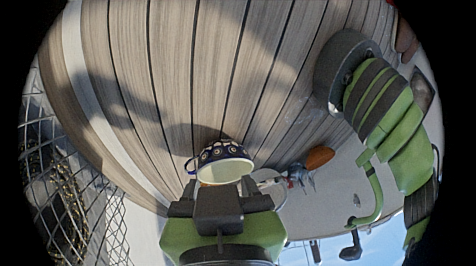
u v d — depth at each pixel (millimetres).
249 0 85
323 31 112
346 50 99
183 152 274
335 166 538
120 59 100
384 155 90
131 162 272
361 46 83
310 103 230
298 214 790
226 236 76
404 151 56
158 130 208
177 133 226
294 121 268
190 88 165
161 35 99
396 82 52
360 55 95
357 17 72
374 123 94
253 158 363
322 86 162
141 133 203
